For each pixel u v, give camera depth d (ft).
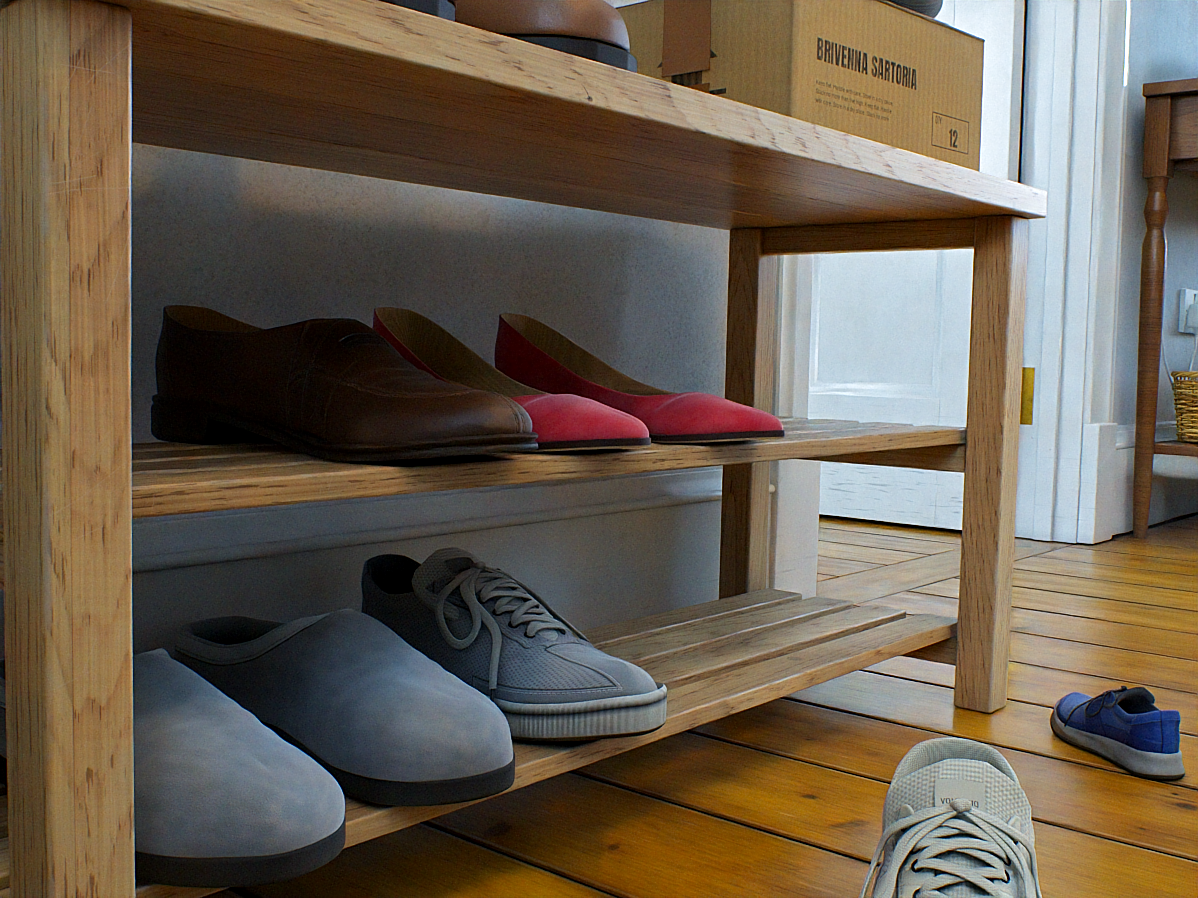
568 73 2.119
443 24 1.906
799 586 4.793
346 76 1.963
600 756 2.577
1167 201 7.367
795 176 2.954
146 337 2.822
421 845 2.636
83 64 1.529
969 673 3.739
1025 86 7.311
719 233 4.427
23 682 1.585
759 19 3.073
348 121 2.359
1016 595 5.599
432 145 2.621
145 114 2.322
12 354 1.568
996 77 7.229
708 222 4.043
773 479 4.642
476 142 2.571
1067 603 5.436
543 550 3.743
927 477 7.606
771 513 4.653
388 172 3.043
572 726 2.481
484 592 2.736
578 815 2.830
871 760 3.263
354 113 2.276
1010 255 3.611
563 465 2.437
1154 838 2.755
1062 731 3.463
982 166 7.306
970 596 3.728
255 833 1.797
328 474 2.021
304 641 2.408
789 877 2.515
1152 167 7.338
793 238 4.099
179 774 1.841
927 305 7.618
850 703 3.795
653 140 2.499
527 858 2.582
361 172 3.053
